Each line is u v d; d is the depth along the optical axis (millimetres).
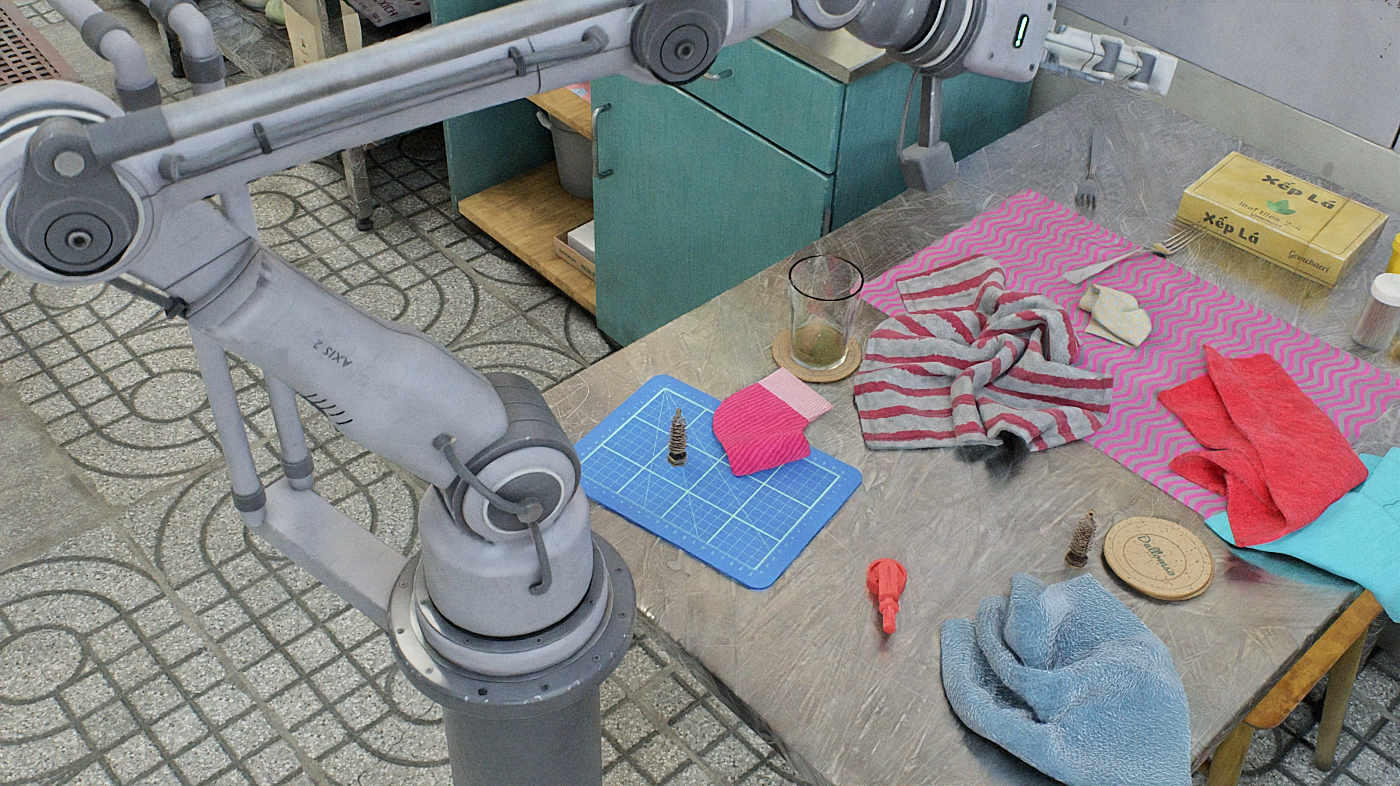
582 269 2559
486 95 667
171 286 693
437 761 1884
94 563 2121
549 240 2643
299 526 1022
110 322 2546
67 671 1974
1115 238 1576
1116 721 1081
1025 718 1049
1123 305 1450
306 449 1033
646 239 2233
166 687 1959
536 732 959
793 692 1096
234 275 696
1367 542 1213
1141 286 1510
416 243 2762
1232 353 1430
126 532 2170
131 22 3388
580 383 1360
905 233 1570
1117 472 1294
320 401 742
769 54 1817
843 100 1773
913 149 815
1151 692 1095
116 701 1939
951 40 768
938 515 1245
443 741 1907
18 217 577
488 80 663
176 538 2164
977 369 1329
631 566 1187
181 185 623
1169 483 1285
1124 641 1121
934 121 804
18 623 2033
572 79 684
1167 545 1218
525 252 2612
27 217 579
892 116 1862
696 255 2145
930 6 756
